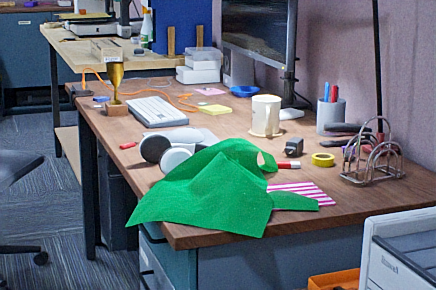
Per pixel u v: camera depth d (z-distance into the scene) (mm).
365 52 1878
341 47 2000
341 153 1747
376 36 1679
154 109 2089
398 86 1744
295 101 2261
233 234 1280
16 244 2904
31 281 2588
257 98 1931
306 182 1522
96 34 3372
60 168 3892
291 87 2189
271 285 1355
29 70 4984
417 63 1658
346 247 1394
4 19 4821
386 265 1084
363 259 1151
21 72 4968
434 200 1431
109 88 2384
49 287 2545
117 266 2723
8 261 2747
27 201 3390
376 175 1583
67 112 5167
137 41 3153
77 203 3375
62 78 5085
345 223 1363
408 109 1712
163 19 2747
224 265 1304
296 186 1496
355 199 1433
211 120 2057
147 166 1632
